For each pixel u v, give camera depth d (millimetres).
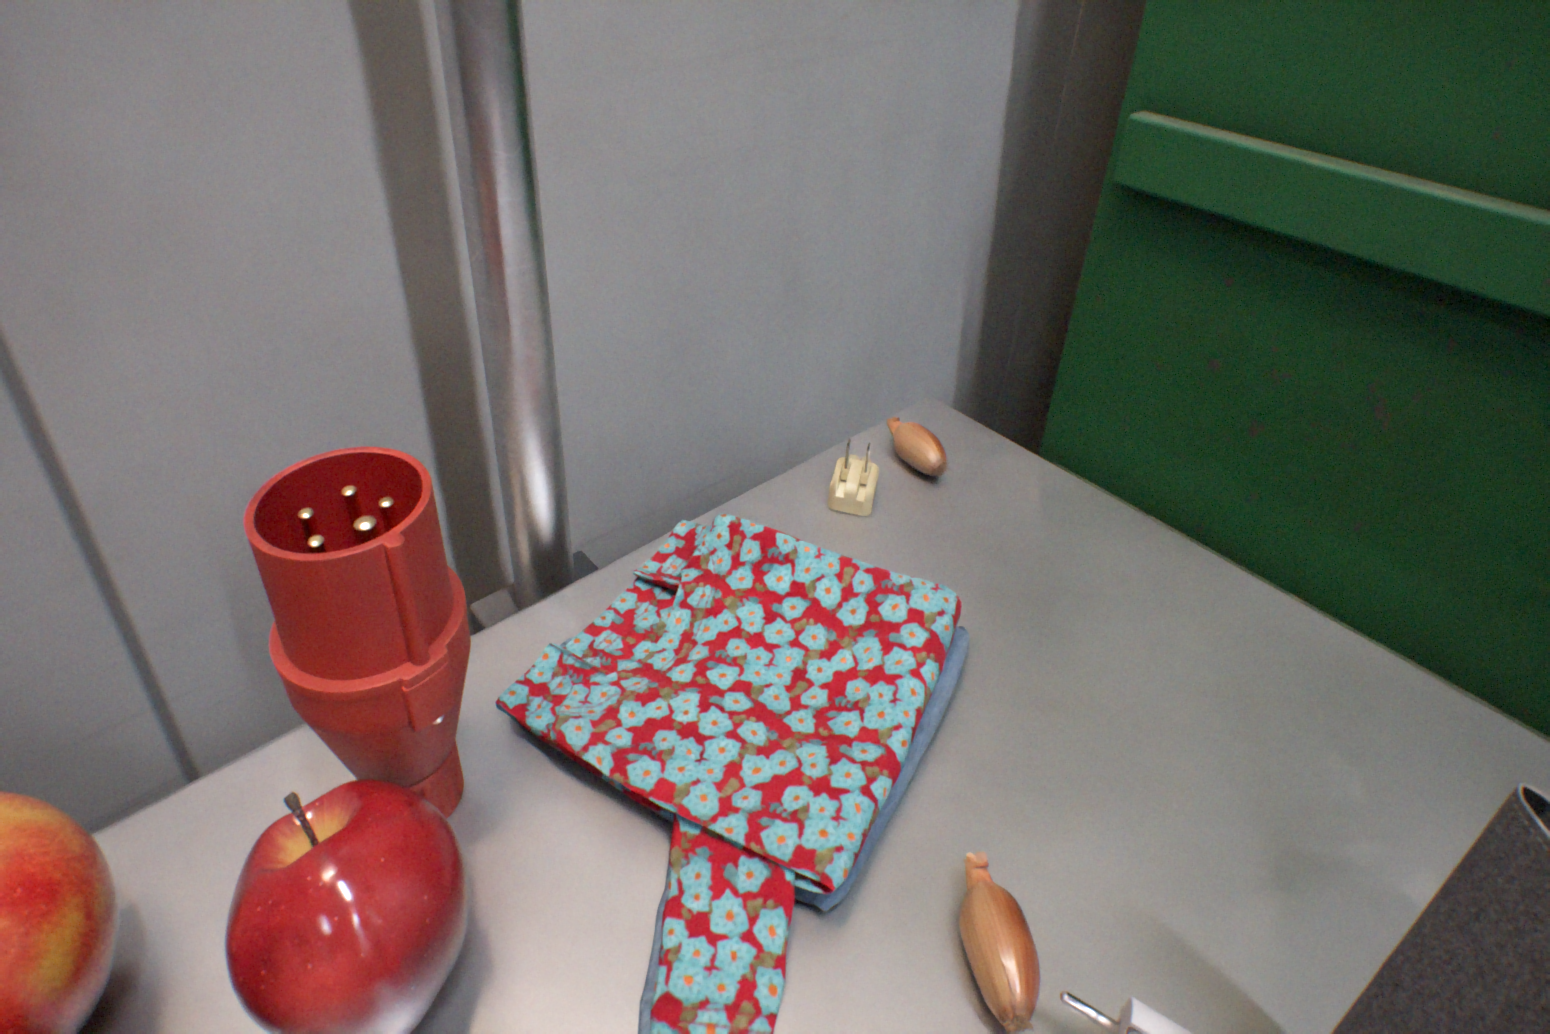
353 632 276
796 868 316
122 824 345
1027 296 991
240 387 455
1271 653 444
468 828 350
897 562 489
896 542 503
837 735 363
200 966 304
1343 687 428
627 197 570
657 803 340
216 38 388
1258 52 632
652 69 544
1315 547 709
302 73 416
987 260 902
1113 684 424
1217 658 440
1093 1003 306
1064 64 851
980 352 970
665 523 728
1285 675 433
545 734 371
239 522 484
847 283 761
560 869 338
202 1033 287
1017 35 781
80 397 409
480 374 550
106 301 401
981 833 357
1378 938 328
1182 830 362
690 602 433
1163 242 728
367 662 284
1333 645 451
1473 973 227
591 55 513
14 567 419
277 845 275
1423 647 670
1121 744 395
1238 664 437
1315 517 702
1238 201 651
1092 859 350
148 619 472
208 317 432
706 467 734
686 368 671
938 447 546
